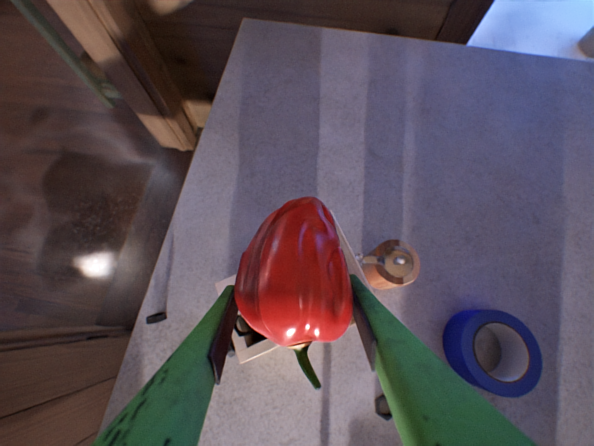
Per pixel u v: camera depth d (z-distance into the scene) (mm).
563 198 478
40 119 1445
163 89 1041
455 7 716
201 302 414
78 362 720
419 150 512
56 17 1735
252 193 479
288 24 634
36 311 1101
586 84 574
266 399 369
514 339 366
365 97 557
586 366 384
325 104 550
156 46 988
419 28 798
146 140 1398
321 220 90
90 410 732
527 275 430
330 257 86
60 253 1187
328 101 553
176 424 52
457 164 502
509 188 485
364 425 359
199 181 487
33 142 1392
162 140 1328
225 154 507
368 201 474
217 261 436
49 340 717
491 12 1767
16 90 1517
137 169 1337
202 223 459
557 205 473
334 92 561
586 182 490
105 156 1363
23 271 1158
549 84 573
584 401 369
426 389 54
